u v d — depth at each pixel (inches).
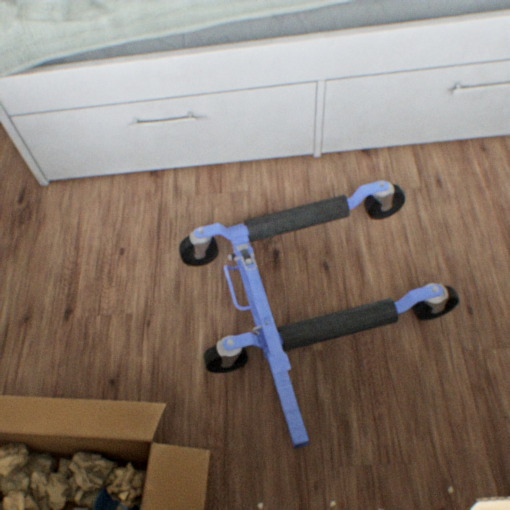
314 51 56.97
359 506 49.71
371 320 53.66
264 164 71.43
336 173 69.15
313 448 52.76
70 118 64.48
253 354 58.39
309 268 62.76
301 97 62.27
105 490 50.97
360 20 55.34
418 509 48.96
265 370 57.32
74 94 61.40
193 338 60.24
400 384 54.76
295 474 51.79
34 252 69.08
